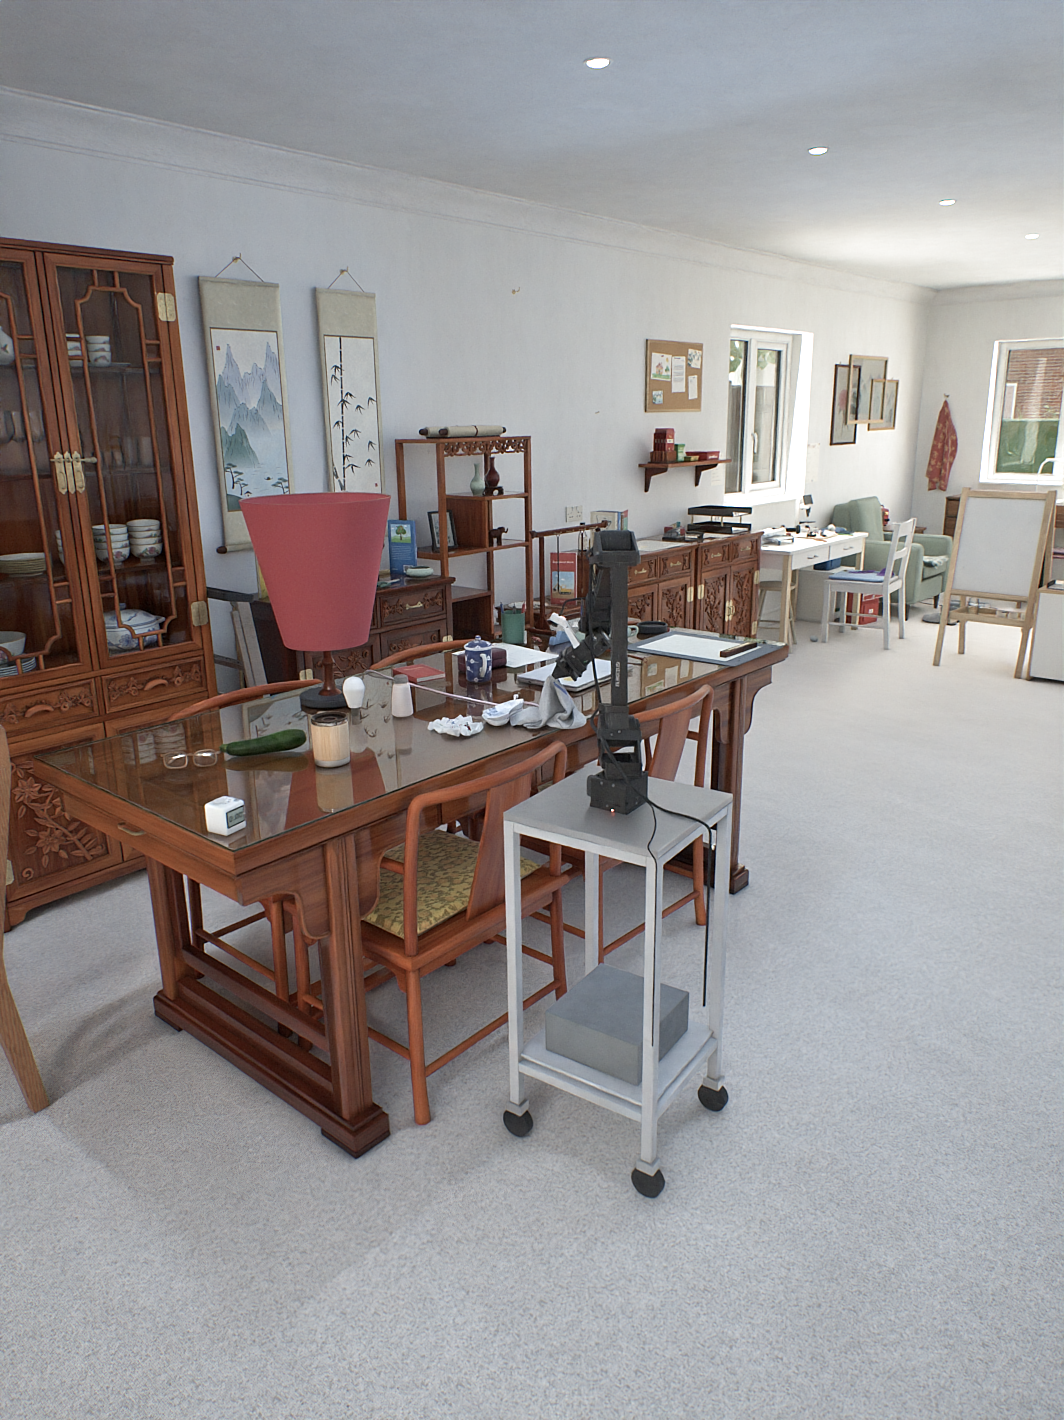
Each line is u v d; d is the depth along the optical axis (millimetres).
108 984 2959
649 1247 1997
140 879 3631
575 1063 2215
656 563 5634
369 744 2474
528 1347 1787
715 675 3103
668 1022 2224
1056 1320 1823
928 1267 1940
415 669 3111
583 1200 2119
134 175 3547
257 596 4101
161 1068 2572
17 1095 2477
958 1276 1919
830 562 7721
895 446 9003
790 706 5622
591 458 5760
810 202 5016
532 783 2569
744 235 5935
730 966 3003
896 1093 2435
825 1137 2291
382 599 4222
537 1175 2191
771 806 4209
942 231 5901
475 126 3601
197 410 3881
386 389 4557
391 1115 2386
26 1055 2367
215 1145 2296
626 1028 2167
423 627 4431
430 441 4464
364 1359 1769
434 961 2329
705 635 3571
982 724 5250
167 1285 1927
